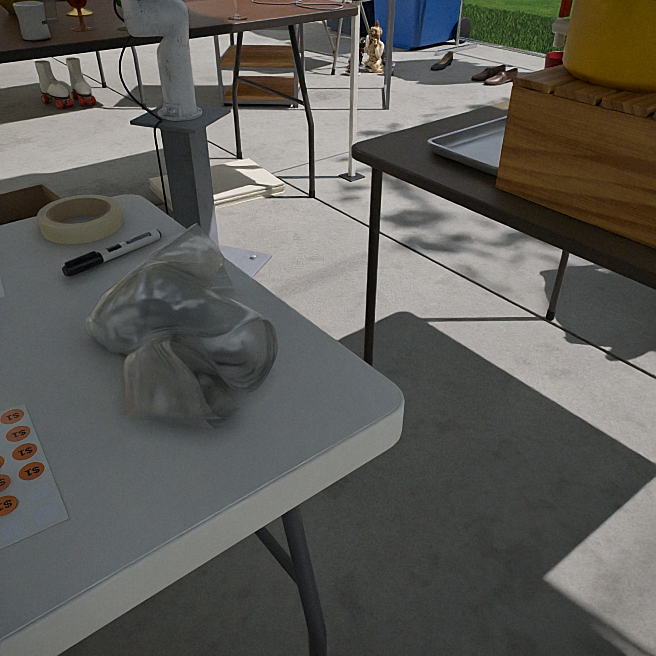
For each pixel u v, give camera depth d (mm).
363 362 621
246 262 2264
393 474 1468
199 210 2032
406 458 1509
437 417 1625
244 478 500
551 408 1654
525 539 1325
